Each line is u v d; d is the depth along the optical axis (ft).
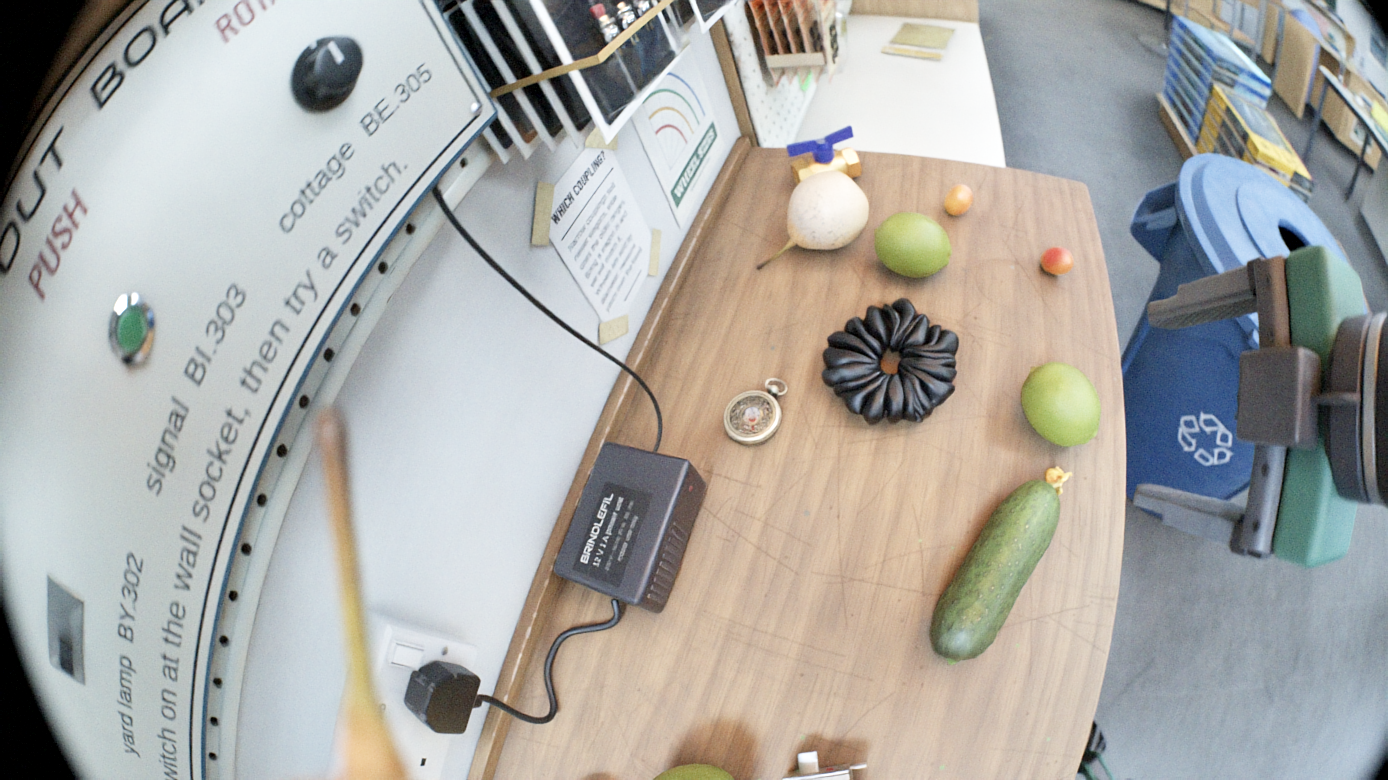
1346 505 0.215
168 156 0.196
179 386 0.268
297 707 0.575
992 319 1.401
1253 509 0.363
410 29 0.418
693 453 1.425
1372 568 1.448
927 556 1.137
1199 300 0.542
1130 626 2.790
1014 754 0.830
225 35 0.196
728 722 1.047
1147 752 2.176
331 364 0.620
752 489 1.333
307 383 0.582
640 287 1.593
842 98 2.844
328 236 0.419
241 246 0.316
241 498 0.347
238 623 0.438
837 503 1.260
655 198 1.574
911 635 1.054
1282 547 0.290
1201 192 1.750
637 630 1.212
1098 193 4.881
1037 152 5.435
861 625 1.097
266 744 0.475
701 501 1.350
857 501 1.250
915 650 1.034
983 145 2.365
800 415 1.405
